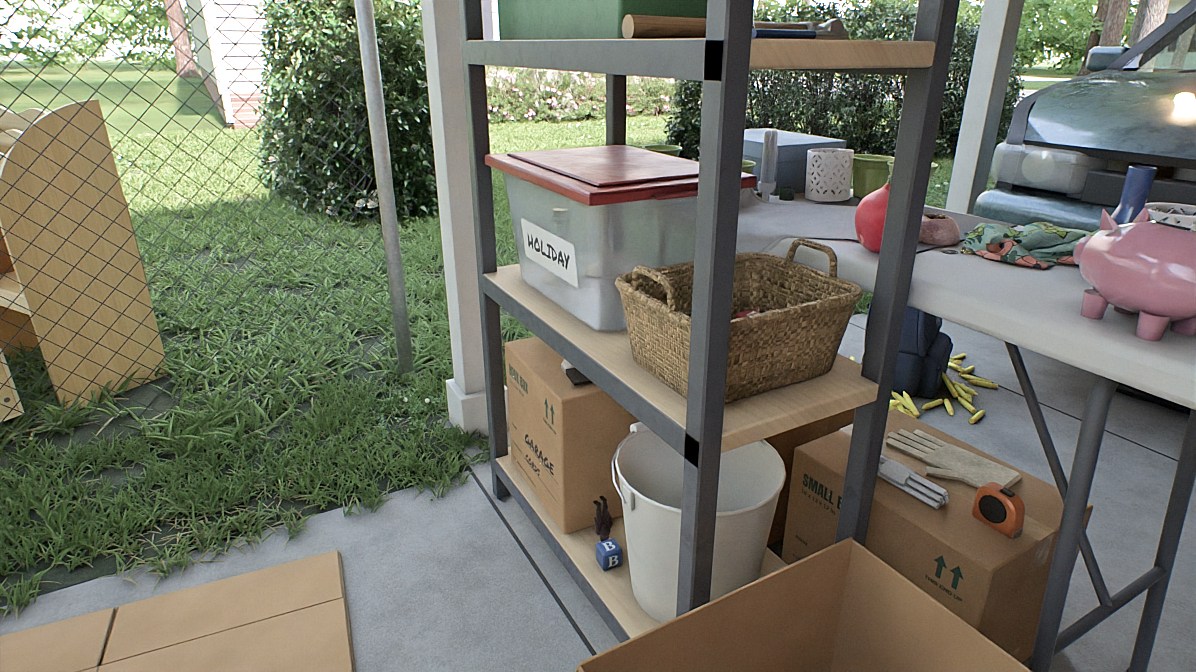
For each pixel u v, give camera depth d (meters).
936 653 0.823
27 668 1.221
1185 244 0.745
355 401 2.169
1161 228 0.777
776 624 0.885
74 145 1.982
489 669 1.244
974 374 2.388
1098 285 0.821
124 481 1.769
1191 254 0.739
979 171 2.782
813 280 1.086
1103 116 2.095
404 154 4.131
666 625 0.771
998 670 0.753
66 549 1.485
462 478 1.792
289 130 4.488
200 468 1.820
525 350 1.499
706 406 0.846
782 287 1.144
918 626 0.840
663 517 1.073
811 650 0.952
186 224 4.089
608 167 1.216
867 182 1.462
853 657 0.950
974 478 1.248
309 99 4.165
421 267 3.421
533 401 1.429
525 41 1.090
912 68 0.874
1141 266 0.767
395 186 4.251
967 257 1.088
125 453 1.817
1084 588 1.442
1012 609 1.147
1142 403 2.200
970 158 2.774
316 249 3.598
